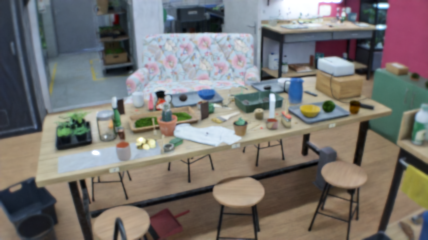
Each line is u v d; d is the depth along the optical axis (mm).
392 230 2044
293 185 2955
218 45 4069
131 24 5672
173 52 4110
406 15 3421
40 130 3939
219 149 2031
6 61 3486
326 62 2716
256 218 2326
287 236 2393
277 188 2922
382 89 3549
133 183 3012
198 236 2415
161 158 1913
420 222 2085
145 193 2880
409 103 3227
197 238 2396
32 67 3795
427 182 1573
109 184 2995
